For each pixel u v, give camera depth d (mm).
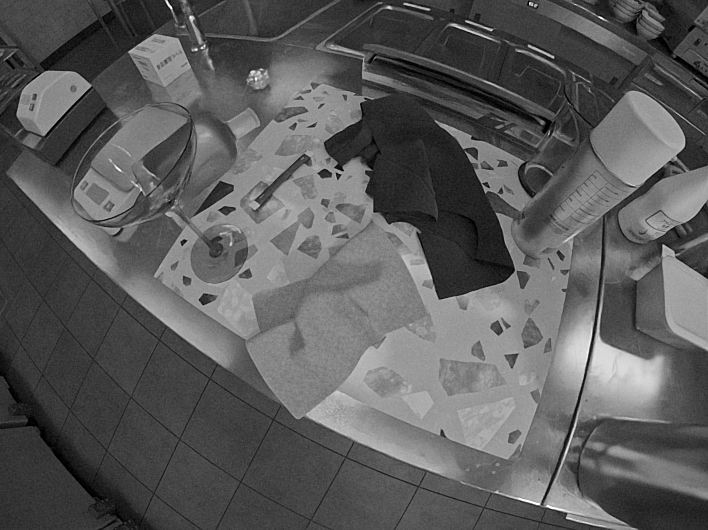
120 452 847
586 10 836
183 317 294
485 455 248
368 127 365
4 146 1548
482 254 313
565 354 286
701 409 247
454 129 400
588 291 315
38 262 1140
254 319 294
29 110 305
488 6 1071
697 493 105
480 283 310
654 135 131
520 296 309
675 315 239
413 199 321
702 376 265
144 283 307
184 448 886
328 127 393
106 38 2176
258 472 876
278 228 332
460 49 506
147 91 451
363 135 353
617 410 258
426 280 314
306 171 362
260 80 413
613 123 158
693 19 619
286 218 337
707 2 538
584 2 887
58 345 986
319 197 348
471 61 488
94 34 2286
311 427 950
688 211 246
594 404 263
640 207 309
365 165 367
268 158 371
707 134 890
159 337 1041
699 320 237
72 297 1079
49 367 942
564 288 313
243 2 681
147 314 1073
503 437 252
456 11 1188
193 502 807
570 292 314
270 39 507
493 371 278
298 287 306
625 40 837
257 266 315
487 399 268
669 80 829
